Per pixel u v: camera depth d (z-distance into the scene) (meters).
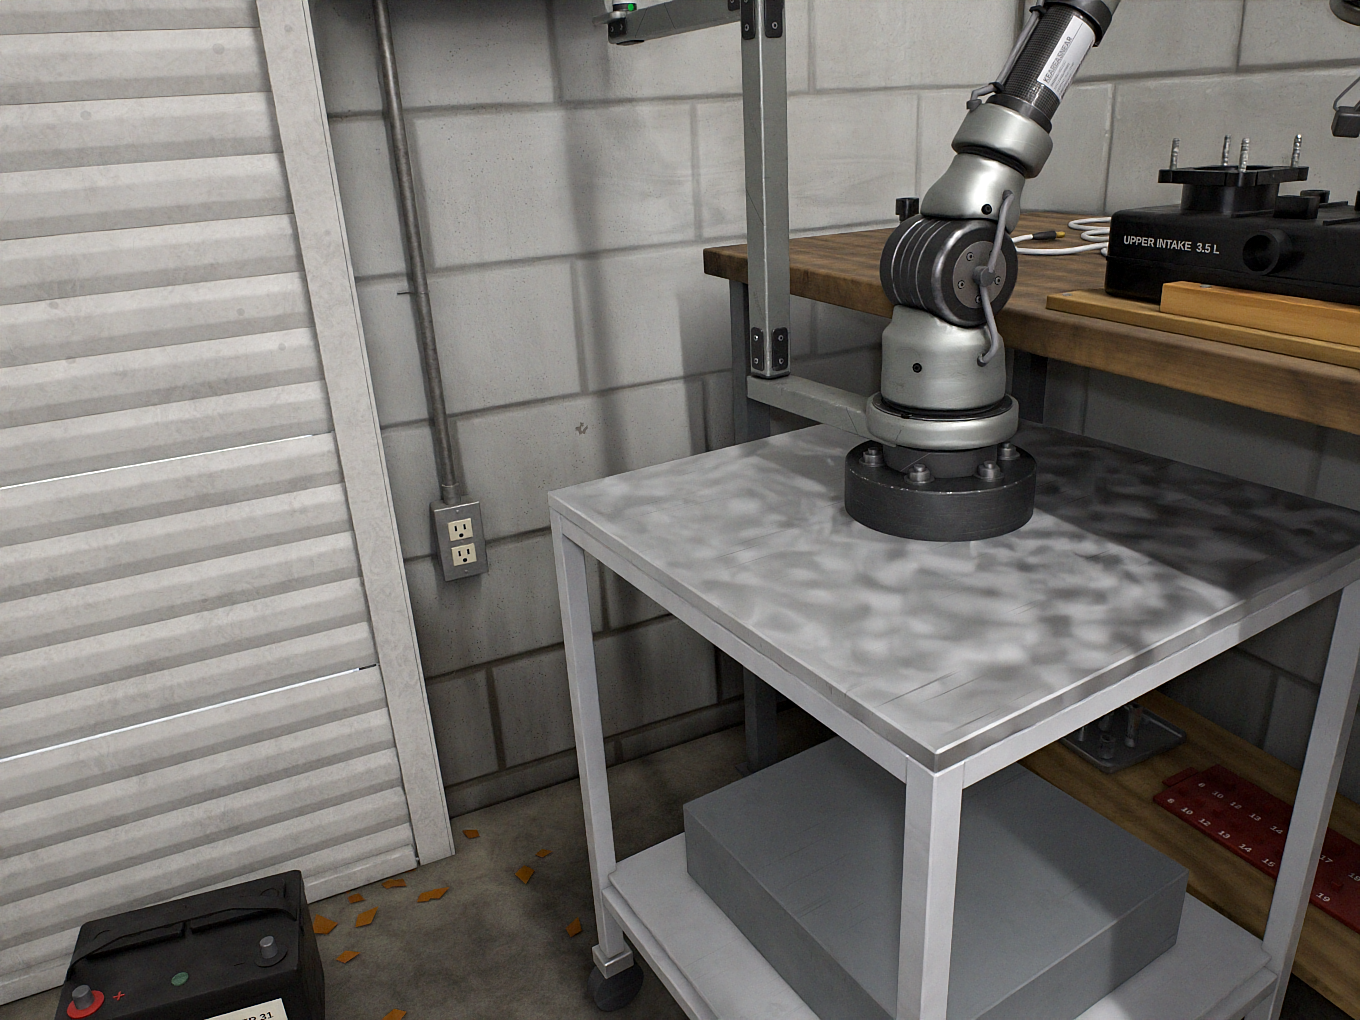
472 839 1.554
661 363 1.507
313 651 1.342
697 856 1.114
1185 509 0.865
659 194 1.421
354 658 1.371
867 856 1.020
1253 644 1.435
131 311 1.127
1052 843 1.022
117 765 1.265
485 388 1.399
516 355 1.404
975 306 0.796
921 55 1.535
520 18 1.264
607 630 1.620
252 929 1.160
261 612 1.295
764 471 1.015
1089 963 0.915
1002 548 0.809
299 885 1.227
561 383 1.447
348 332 1.213
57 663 1.203
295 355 1.221
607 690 1.654
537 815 1.601
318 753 1.382
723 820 1.085
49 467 1.142
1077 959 0.899
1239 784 1.277
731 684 1.768
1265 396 0.652
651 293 1.464
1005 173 0.781
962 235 0.770
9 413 1.106
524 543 1.502
